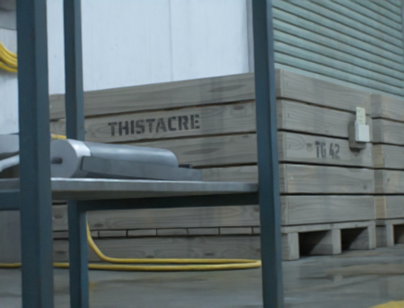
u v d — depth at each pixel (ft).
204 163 12.880
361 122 14.448
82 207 5.850
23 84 3.569
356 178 14.453
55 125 14.173
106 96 13.732
